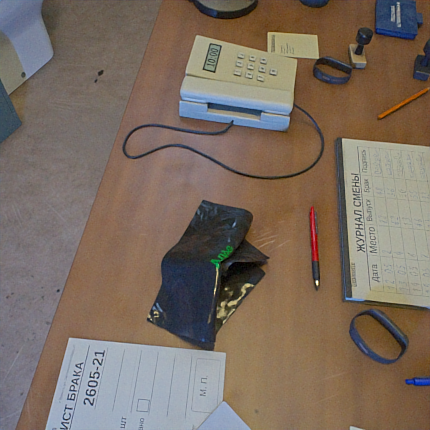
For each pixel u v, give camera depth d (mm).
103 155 1700
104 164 1677
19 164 1666
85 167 1667
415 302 611
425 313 613
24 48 1826
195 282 579
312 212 685
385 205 696
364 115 812
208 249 602
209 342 583
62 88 1887
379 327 601
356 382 562
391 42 927
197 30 931
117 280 627
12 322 1346
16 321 1348
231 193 712
